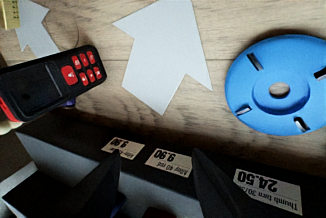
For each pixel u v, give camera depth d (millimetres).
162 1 169
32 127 343
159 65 203
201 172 77
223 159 211
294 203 156
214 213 67
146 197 217
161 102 227
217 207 63
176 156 225
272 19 138
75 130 312
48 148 298
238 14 146
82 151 259
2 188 400
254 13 141
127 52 217
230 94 171
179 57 187
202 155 85
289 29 136
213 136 215
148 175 205
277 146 183
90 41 237
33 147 332
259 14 140
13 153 486
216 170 74
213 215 68
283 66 139
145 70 216
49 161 327
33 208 305
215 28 159
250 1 139
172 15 170
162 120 243
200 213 180
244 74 156
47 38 275
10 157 472
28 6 261
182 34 174
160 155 230
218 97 189
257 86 161
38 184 350
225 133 206
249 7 141
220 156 216
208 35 165
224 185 65
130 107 261
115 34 213
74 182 316
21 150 493
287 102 155
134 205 244
